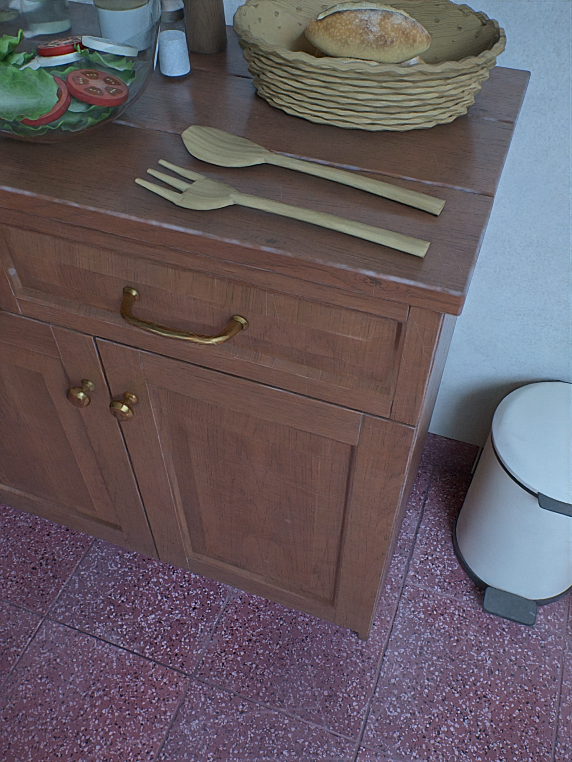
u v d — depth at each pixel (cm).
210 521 105.3
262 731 111.7
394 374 67.6
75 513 123.0
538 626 124.0
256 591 118.0
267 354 73.3
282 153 70.6
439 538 135.9
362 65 66.5
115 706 114.2
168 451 95.3
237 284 67.4
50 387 93.8
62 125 69.8
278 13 80.9
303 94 71.8
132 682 116.8
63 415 98.3
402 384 67.9
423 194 63.8
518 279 107.8
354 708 114.2
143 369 82.4
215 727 112.1
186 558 118.7
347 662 119.3
